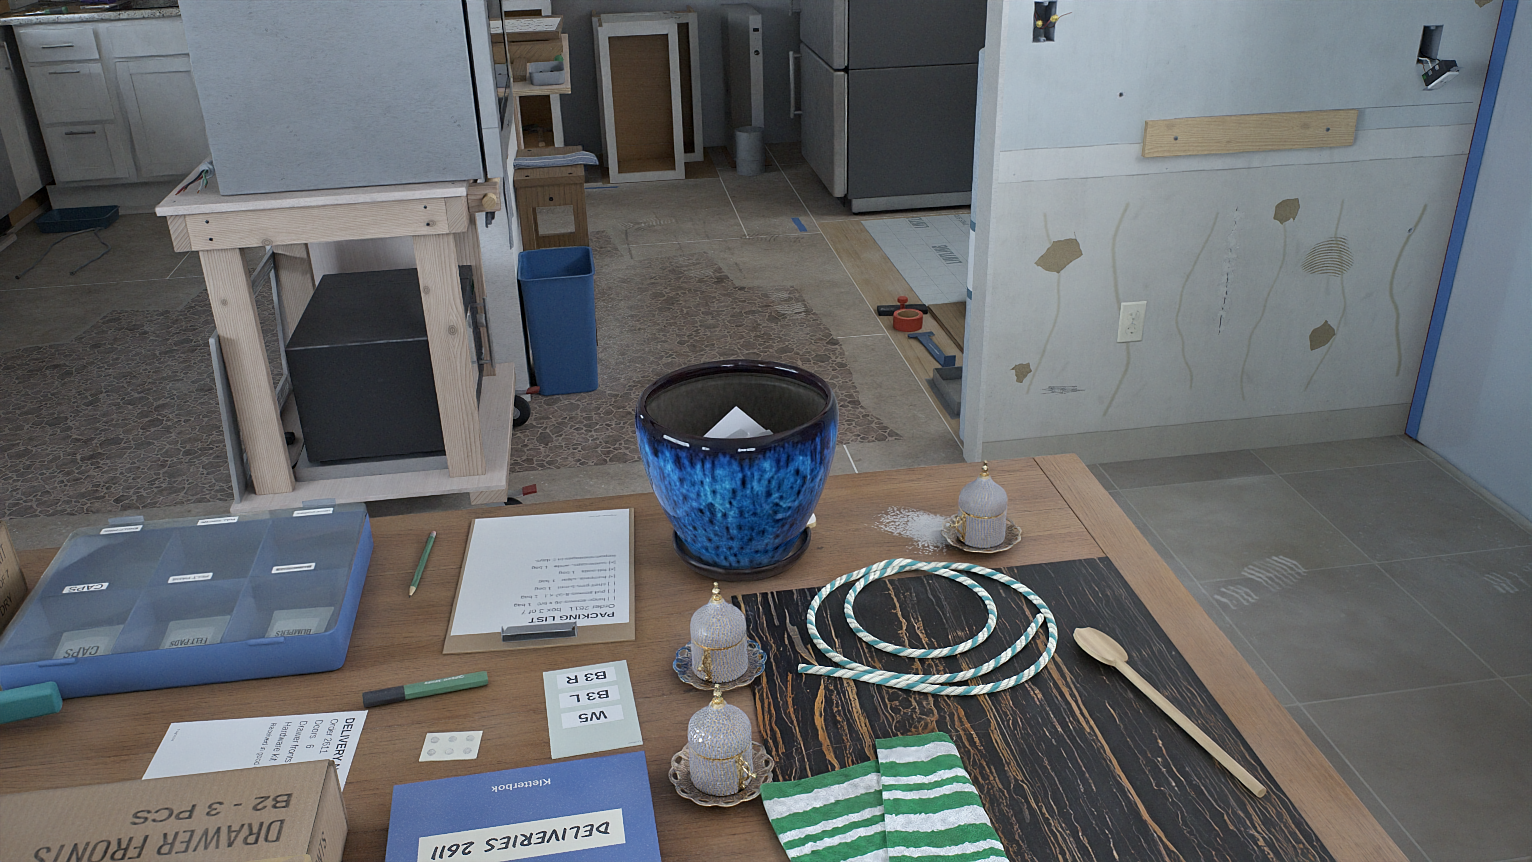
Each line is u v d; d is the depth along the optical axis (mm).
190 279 5085
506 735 1332
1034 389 3322
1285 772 1250
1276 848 1155
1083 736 1303
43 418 3894
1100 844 1166
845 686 1389
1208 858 1146
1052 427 3383
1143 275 3220
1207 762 1262
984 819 1175
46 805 1123
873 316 4510
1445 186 3235
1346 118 3088
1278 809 1200
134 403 3980
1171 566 2976
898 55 5336
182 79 5766
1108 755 1276
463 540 1698
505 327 3799
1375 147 3156
